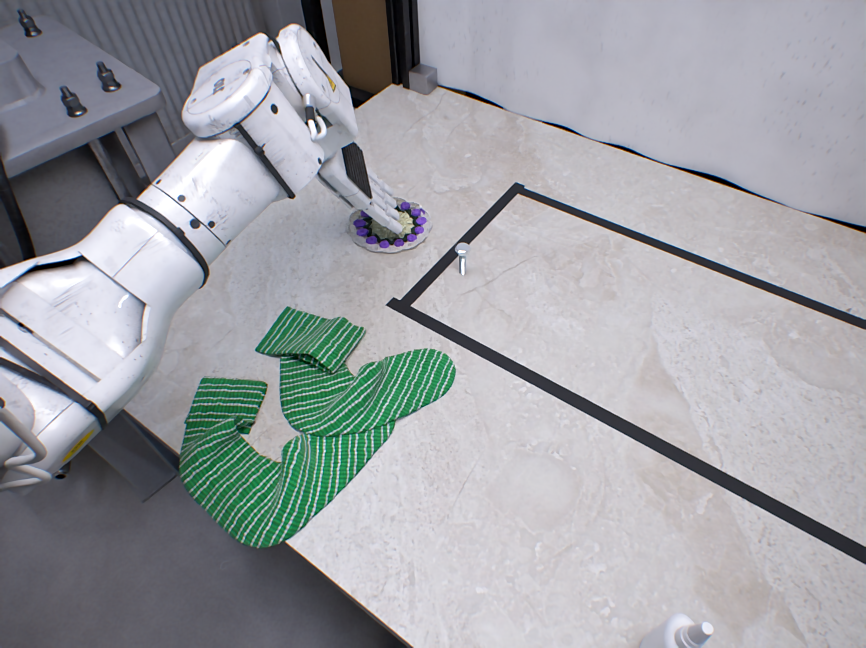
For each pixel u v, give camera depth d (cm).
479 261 76.1
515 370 64.9
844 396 61.8
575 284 73.1
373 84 145.3
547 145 92.4
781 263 74.5
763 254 75.6
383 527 54.1
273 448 59.6
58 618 119.0
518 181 86.7
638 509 54.6
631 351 66.2
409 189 86.1
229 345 68.2
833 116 71.0
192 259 45.0
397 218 76.7
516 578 50.9
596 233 79.0
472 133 95.1
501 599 49.9
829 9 65.1
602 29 81.1
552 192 84.8
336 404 60.3
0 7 133.4
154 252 43.3
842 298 70.5
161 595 121.2
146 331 43.7
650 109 84.9
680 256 75.7
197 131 45.0
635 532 53.2
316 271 75.7
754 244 76.8
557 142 92.8
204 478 57.2
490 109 99.6
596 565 51.5
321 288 73.7
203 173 44.8
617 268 74.7
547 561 51.8
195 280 46.1
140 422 62.1
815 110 71.9
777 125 76.0
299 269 76.0
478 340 67.8
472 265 75.7
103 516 132.3
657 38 77.9
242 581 122.5
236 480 56.9
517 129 95.5
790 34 69.1
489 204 83.5
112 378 41.3
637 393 62.6
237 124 44.2
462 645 47.7
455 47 98.3
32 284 41.5
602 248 77.1
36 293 41.4
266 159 46.6
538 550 52.4
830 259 74.7
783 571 50.8
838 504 54.4
